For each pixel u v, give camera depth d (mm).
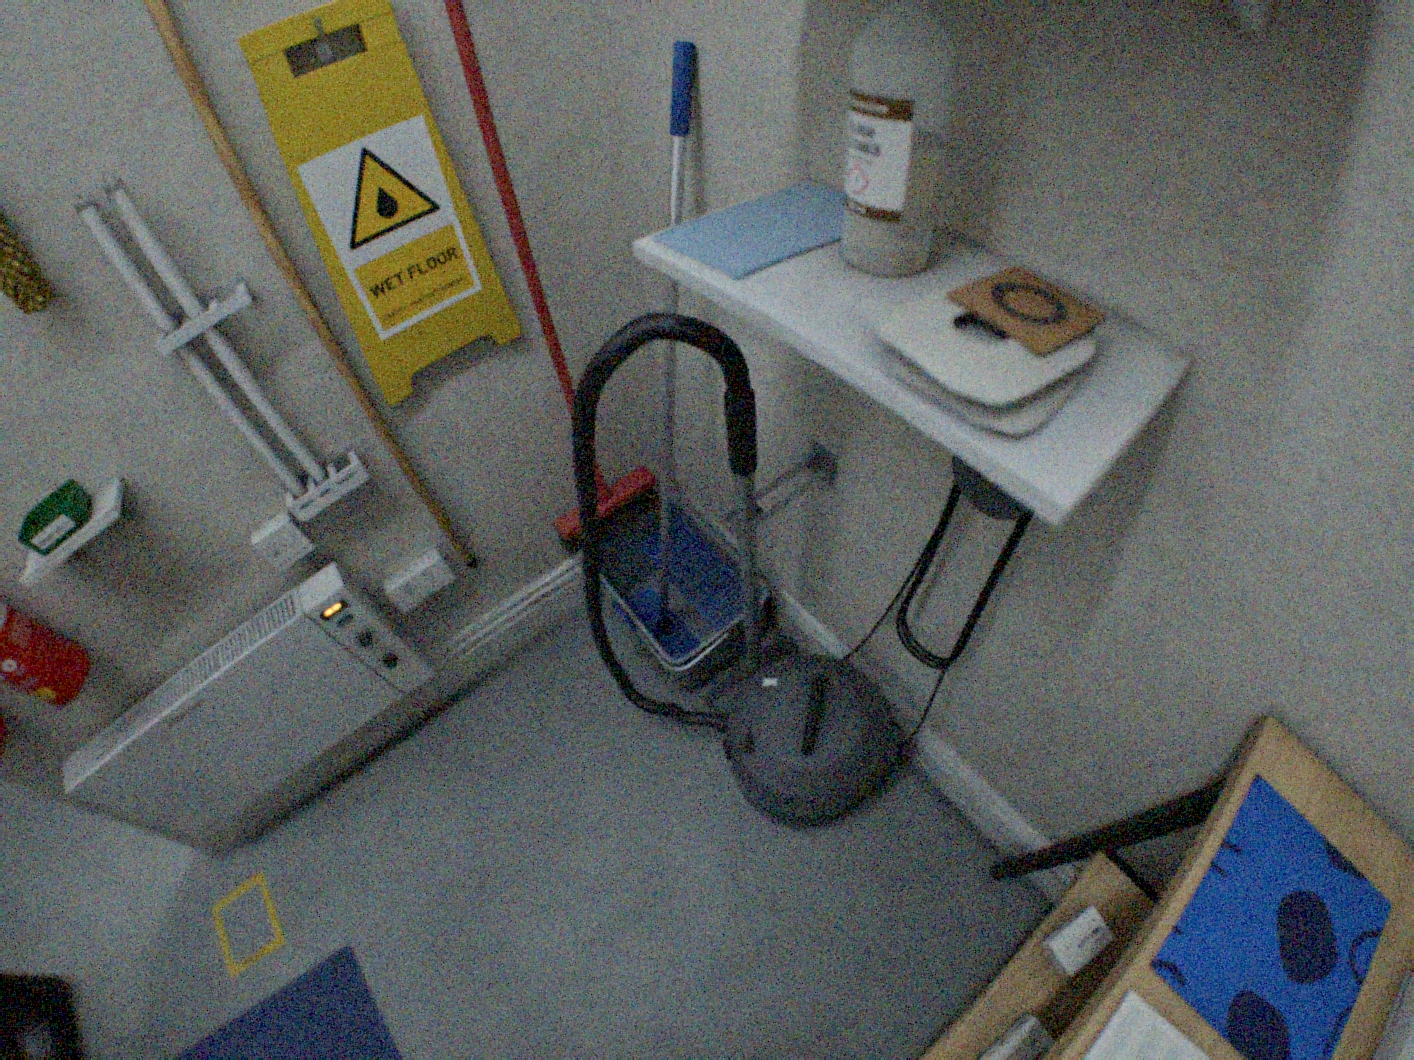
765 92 580
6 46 266
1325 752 419
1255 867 367
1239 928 341
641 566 1633
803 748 996
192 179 501
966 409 340
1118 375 370
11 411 469
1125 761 706
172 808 907
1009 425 329
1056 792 894
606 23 696
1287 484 364
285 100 502
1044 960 649
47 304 429
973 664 916
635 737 1404
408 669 1194
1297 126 230
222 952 1046
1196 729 568
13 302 412
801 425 953
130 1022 893
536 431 1175
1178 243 347
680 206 762
